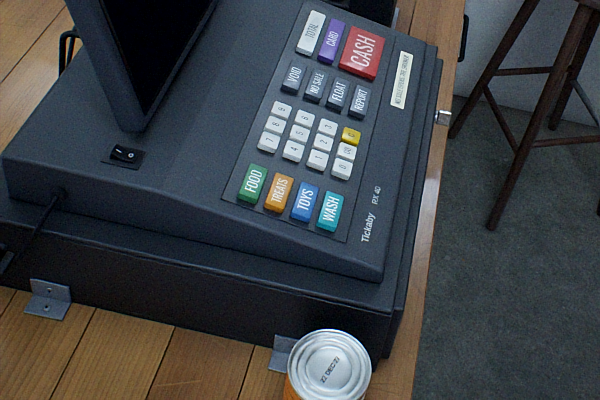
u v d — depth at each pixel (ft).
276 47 2.960
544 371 6.098
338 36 3.087
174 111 2.586
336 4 3.616
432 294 6.459
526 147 6.574
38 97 3.304
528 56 7.934
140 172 2.372
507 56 7.973
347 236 2.446
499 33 7.812
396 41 3.240
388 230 2.525
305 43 2.989
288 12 3.131
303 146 2.615
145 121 2.410
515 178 6.748
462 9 4.310
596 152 8.082
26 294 2.628
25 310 2.576
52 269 2.524
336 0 3.630
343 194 2.558
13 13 3.676
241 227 2.375
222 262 2.419
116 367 2.492
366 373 2.247
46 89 3.346
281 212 2.418
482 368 6.030
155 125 2.526
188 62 2.776
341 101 2.832
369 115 2.864
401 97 2.998
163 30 2.510
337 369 2.239
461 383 5.908
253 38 2.951
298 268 2.448
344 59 3.002
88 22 2.153
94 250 2.422
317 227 2.429
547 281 6.750
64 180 2.362
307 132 2.666
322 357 2.259
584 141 6.755
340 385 2.205
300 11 3.153
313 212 2.465
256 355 2.600
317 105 2.808
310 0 3.236
